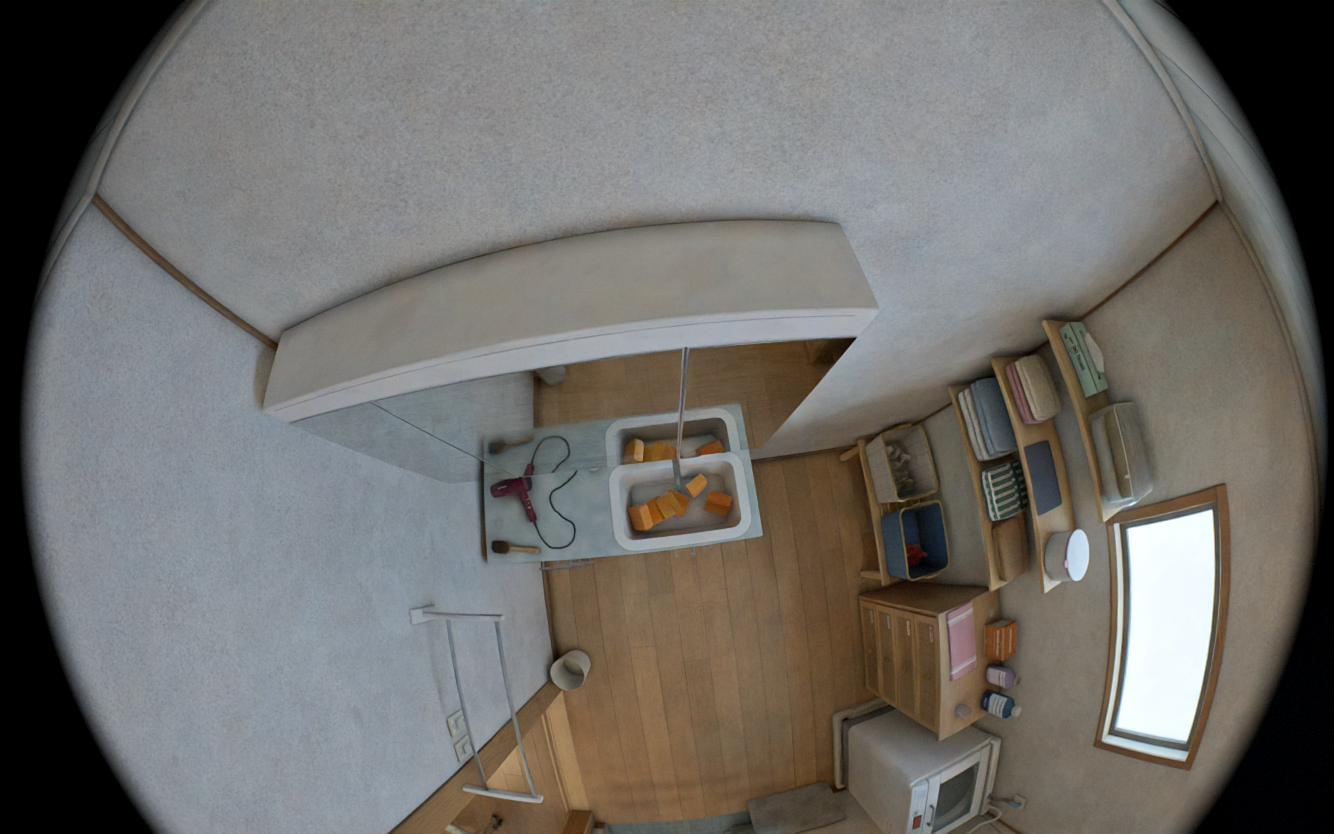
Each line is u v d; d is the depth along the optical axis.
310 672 0.427
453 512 1.248
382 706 0.601
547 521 1.453
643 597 2.138
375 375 0.424
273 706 0.289
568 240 0.479
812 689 1.951
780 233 0.485
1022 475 1.173
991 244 0.512
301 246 0.320
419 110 0.233
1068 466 0.908
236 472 0.368
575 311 0.443
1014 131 0.260
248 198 0.197
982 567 1.421
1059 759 0.570
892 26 0.181
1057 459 0.931
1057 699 0.738
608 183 0.405
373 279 0.447
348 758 0.406
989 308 0.750
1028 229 0.446
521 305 0.447
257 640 0.322
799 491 2.324
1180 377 0.362
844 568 2.179
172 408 0.215
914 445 1.948
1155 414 0.484
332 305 0.460
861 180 0.413
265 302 0.371
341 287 0.432
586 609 2.111
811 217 0.491
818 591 2.141
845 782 1.615
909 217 0.477
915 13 0.155
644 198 0.439
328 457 0.653
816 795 1.601
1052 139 0.239
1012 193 0.374
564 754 1.808
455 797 0.670
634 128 0.331
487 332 0.436
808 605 2.117
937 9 0.140
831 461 2.380
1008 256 0.537
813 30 0.208
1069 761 0.509
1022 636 1.065
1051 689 0.794
